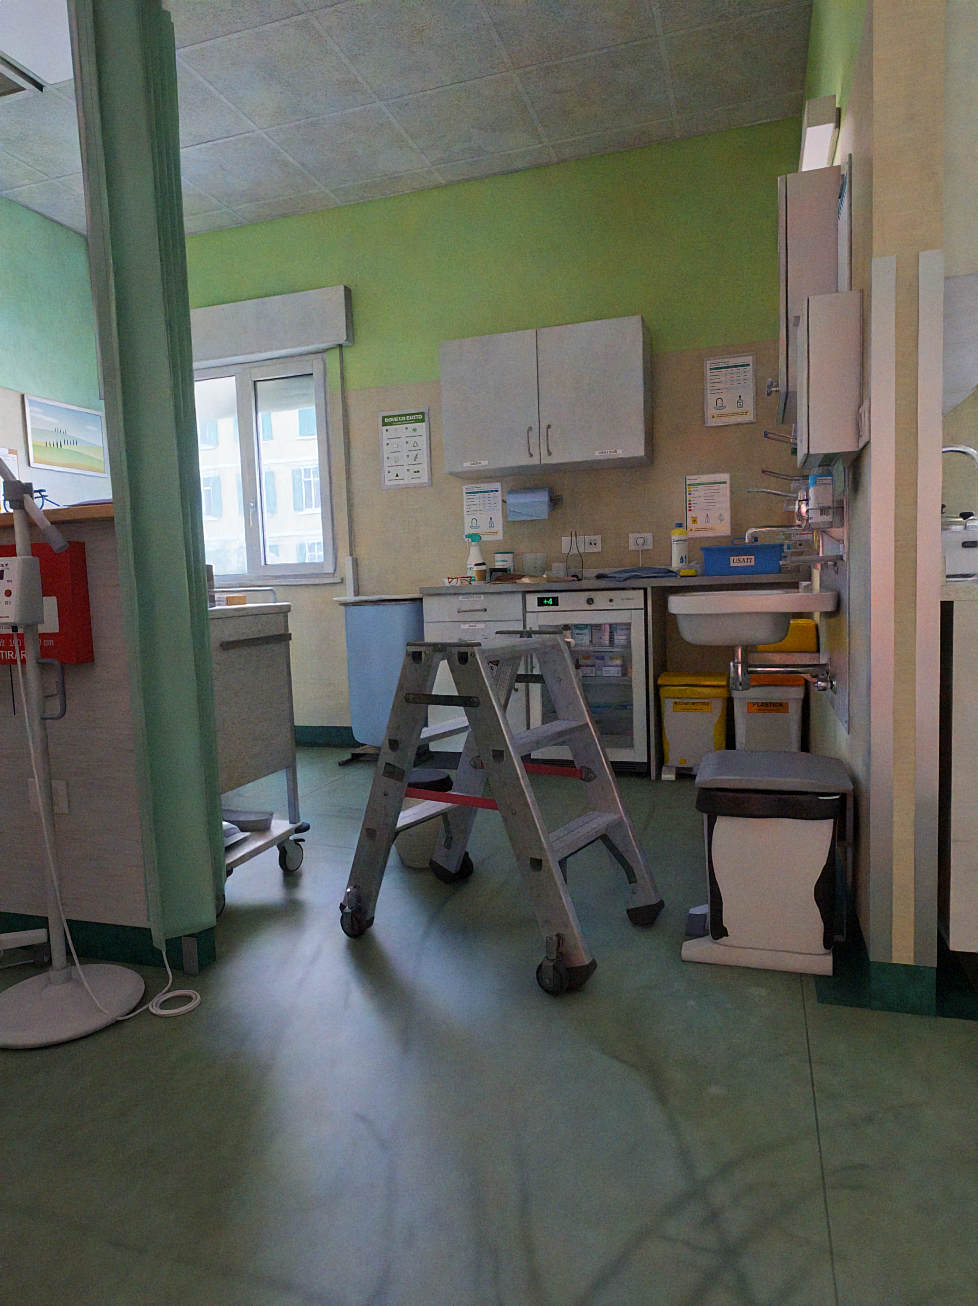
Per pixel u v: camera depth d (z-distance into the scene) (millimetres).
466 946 2079
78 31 1406
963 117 1547
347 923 2135
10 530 2031
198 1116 1444
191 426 1673
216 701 2250
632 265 4091
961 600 1625
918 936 1668
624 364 3826
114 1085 1545
